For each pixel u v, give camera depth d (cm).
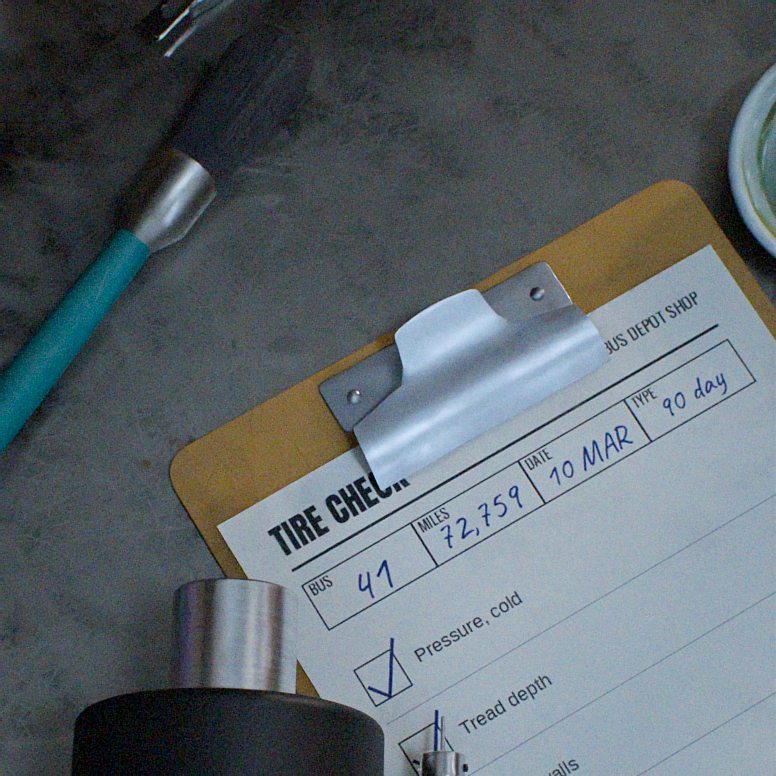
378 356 81.6
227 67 81.6
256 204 83.4
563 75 84.8
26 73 84.5
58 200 83.4
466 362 80.6
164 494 80.8
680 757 78.4
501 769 78.2
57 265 82.8
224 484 80.6
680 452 81.0
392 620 79.4
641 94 84.7
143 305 82.4
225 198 83.5
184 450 80.9
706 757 78.4
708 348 81.9
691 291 82.4
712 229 83.1
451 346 80.7
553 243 82.9
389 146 84.0
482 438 81.0
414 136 84.1
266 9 85.3
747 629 79.5
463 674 78.9
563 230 83.3
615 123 84.4
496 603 79.6
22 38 84.9
